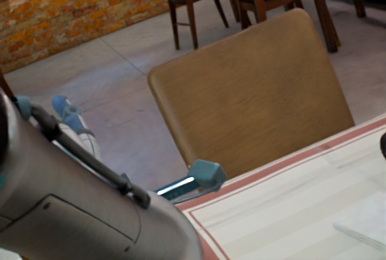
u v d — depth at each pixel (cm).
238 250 89.5
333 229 87.0
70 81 557.7
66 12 687.6
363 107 320.1
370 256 78.8
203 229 97.4
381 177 95.3
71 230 35.7
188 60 155.2
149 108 422.3
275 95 160.3
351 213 86.6
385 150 96.1
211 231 96.3
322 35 454.2
